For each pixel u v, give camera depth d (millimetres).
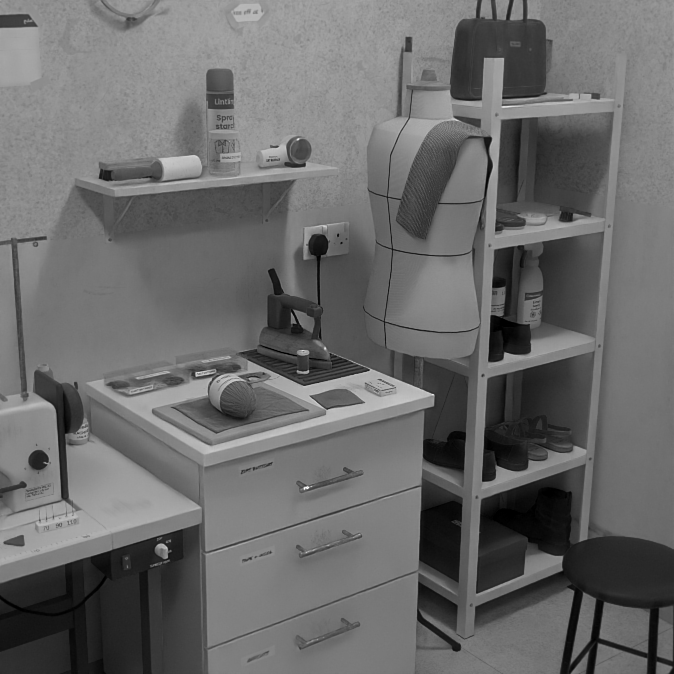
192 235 2803
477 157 2632
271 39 2809
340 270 3112
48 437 2228
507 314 3560
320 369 2771
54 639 2833
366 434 2564
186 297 2834
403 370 3306
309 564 2551
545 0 3320
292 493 2471
